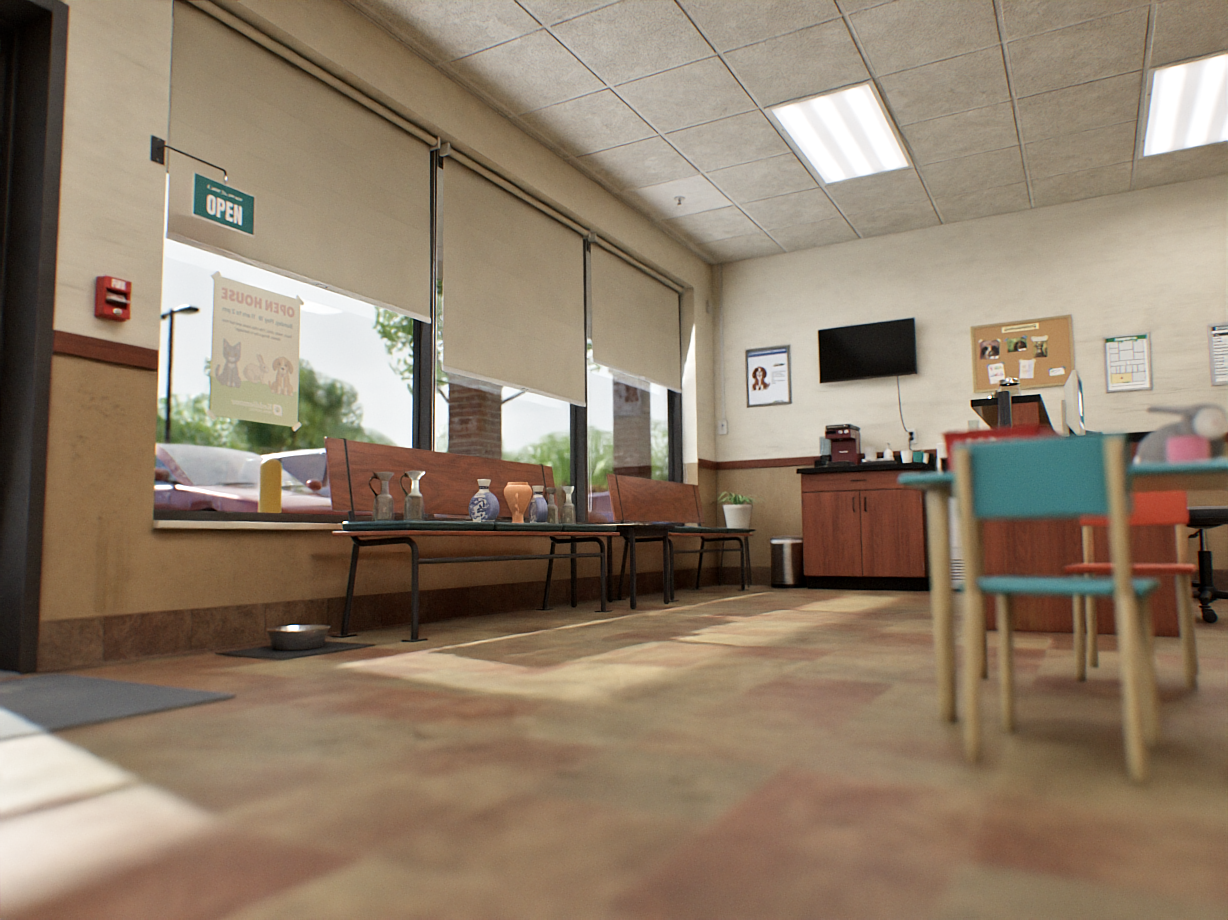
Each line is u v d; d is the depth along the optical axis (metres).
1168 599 3.148
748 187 5.789
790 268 7.090
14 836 1.098
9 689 2.198
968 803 1.194
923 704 1.909
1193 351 5.681
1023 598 3.381
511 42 4.082
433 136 4.406
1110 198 5.984
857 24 3.969
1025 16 3.919
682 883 0.926
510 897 0.894
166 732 1.702
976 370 6.320
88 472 2.710
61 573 2.623
